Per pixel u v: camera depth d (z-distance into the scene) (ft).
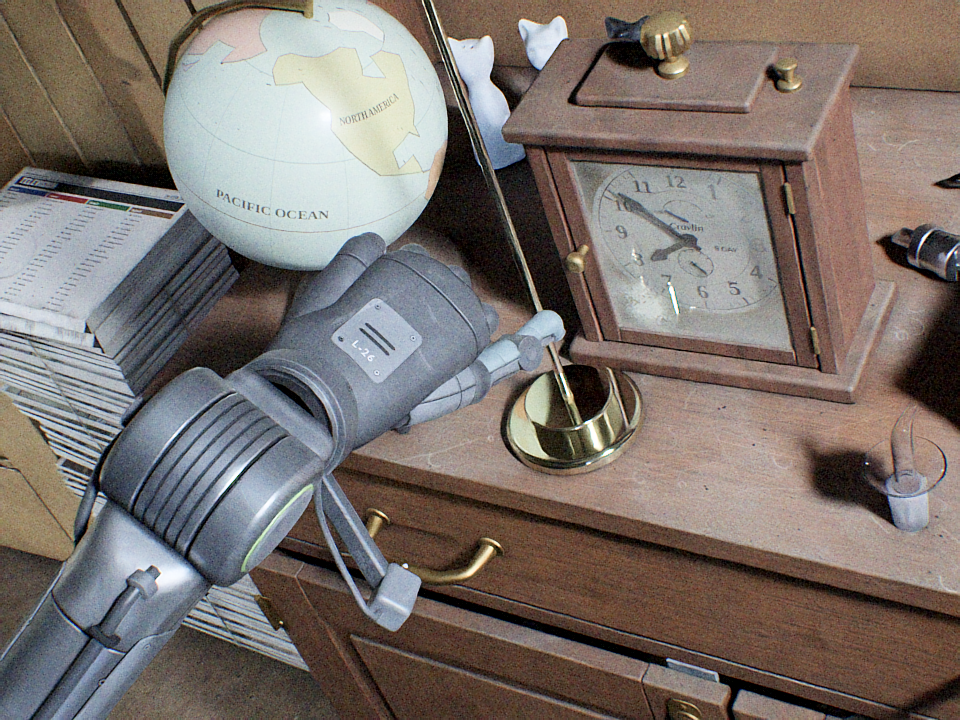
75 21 5.063
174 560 2.030
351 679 4.131
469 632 3.520
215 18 3.086
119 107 5.316
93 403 5.375
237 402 2.075
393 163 3.000
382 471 3.199
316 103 2.908
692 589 2.999
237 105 2.924
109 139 5.503
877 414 2.843
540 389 3.047
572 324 3.285
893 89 3.546
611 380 3.076
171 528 2.019
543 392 3.039
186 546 2.025
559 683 3.484
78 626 2.019
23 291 5.087
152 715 6.497
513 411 3.096
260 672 6.491
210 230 3.150
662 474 2.896
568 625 3.393
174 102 3.049
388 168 2.997
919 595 2.567
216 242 5.341
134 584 1.989
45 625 2.032
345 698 4.268
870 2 3.394
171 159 3.096
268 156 2.924
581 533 3.051
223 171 2.970
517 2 3.925
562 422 2.961
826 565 2.638
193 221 5.187
